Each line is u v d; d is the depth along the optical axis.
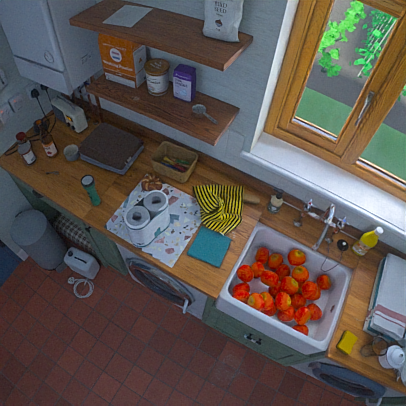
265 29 0.949
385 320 1.174
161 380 1.887
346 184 1.401
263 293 1.428
